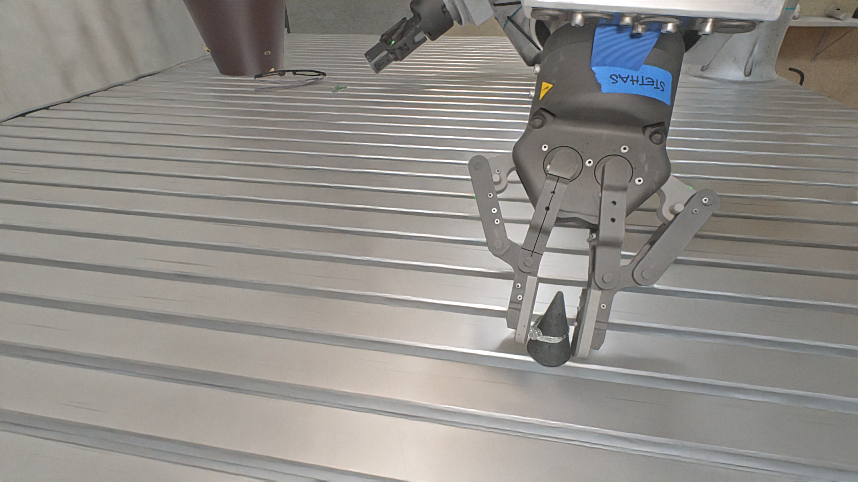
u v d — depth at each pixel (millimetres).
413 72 894
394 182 446
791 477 200
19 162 504
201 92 772
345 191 429
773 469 201
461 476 190
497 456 198
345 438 206
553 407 219
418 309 282
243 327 277
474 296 292
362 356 249
